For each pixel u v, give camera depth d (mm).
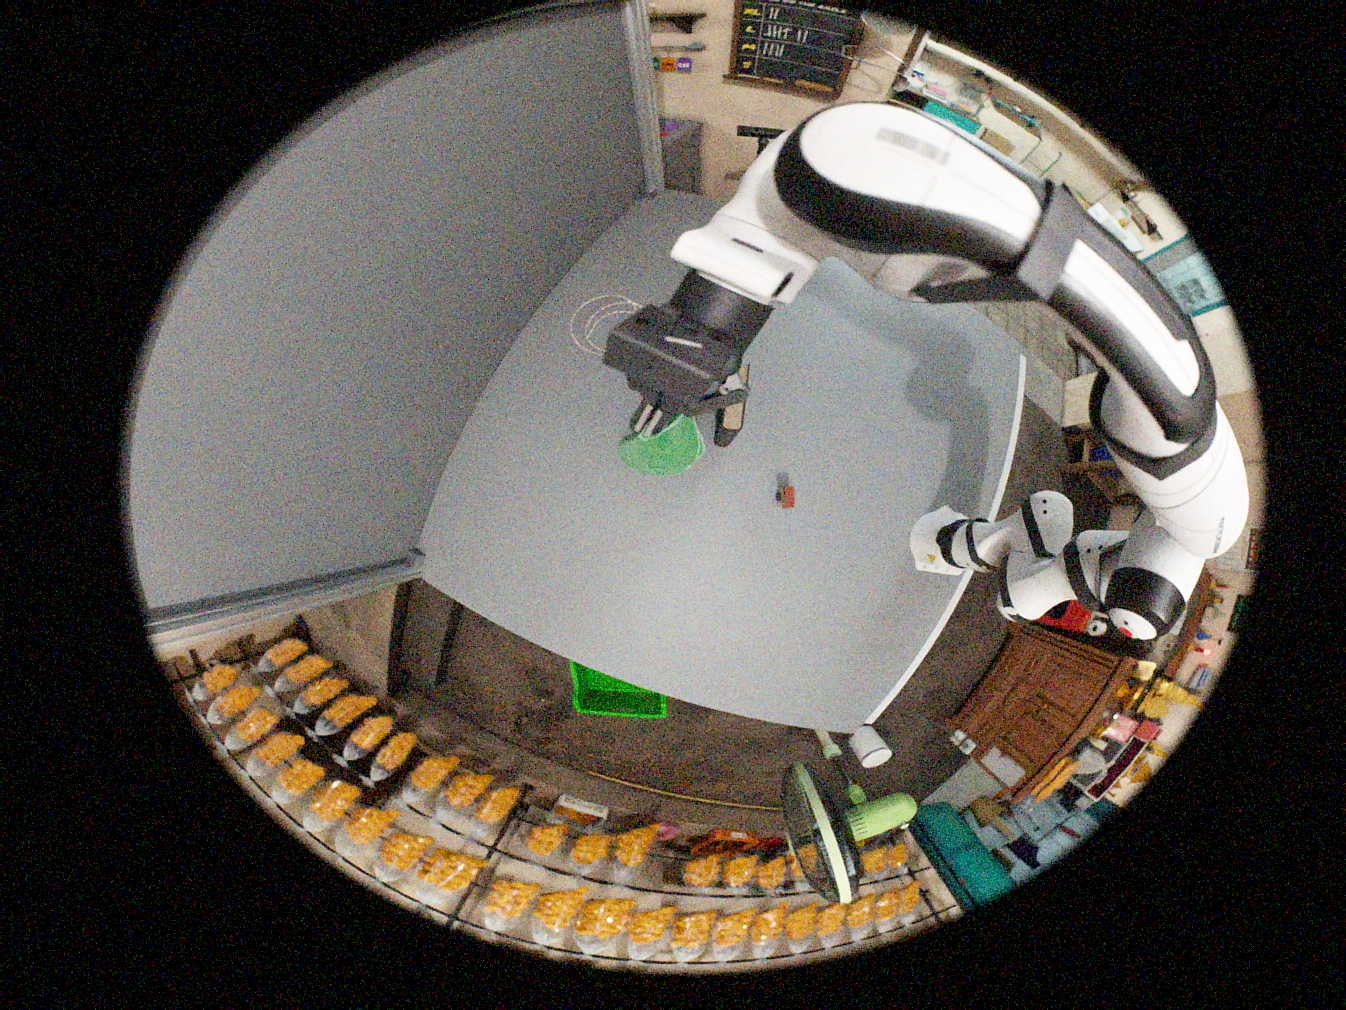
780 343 747
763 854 1130
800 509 733
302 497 342
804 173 85
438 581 726
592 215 664
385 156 139
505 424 741
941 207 68
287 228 103
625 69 241
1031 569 360
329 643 1228
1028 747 718
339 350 316
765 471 736
